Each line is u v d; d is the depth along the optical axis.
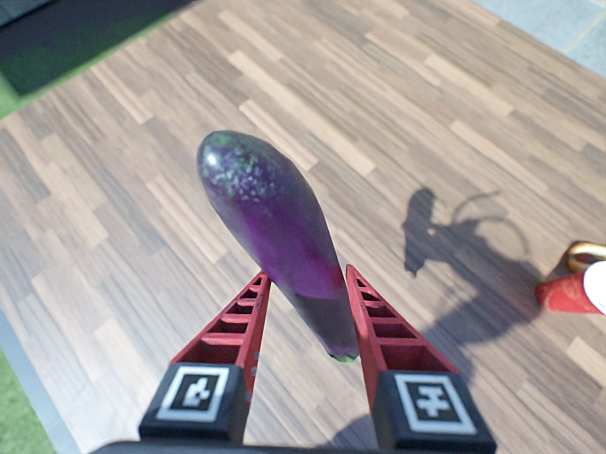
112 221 0.545
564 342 0.468
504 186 0.563
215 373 0.099
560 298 0.441
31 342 0.474
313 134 0.608
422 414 0.085
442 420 0.083
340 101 0.637
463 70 0.664
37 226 0.543
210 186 0.103
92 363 0.463
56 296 0.499
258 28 0.716
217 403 0.089
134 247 0.528
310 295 0.162
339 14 0.731
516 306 0.487
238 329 0.132
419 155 0.589
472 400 0.089
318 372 0.456
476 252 0.519
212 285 0.503
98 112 0.632
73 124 0.622
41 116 0.630
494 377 0.451
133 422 0.435
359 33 0.707
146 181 0.574
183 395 0.092
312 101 0.638
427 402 0.089
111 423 0.435
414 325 0.478
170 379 0.098
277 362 0.461
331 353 0.219
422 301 0.491
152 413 0.087
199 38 0.706
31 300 0.497
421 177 0.572
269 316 0.485
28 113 0.633
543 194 0.557
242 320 0.129
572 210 0.545
